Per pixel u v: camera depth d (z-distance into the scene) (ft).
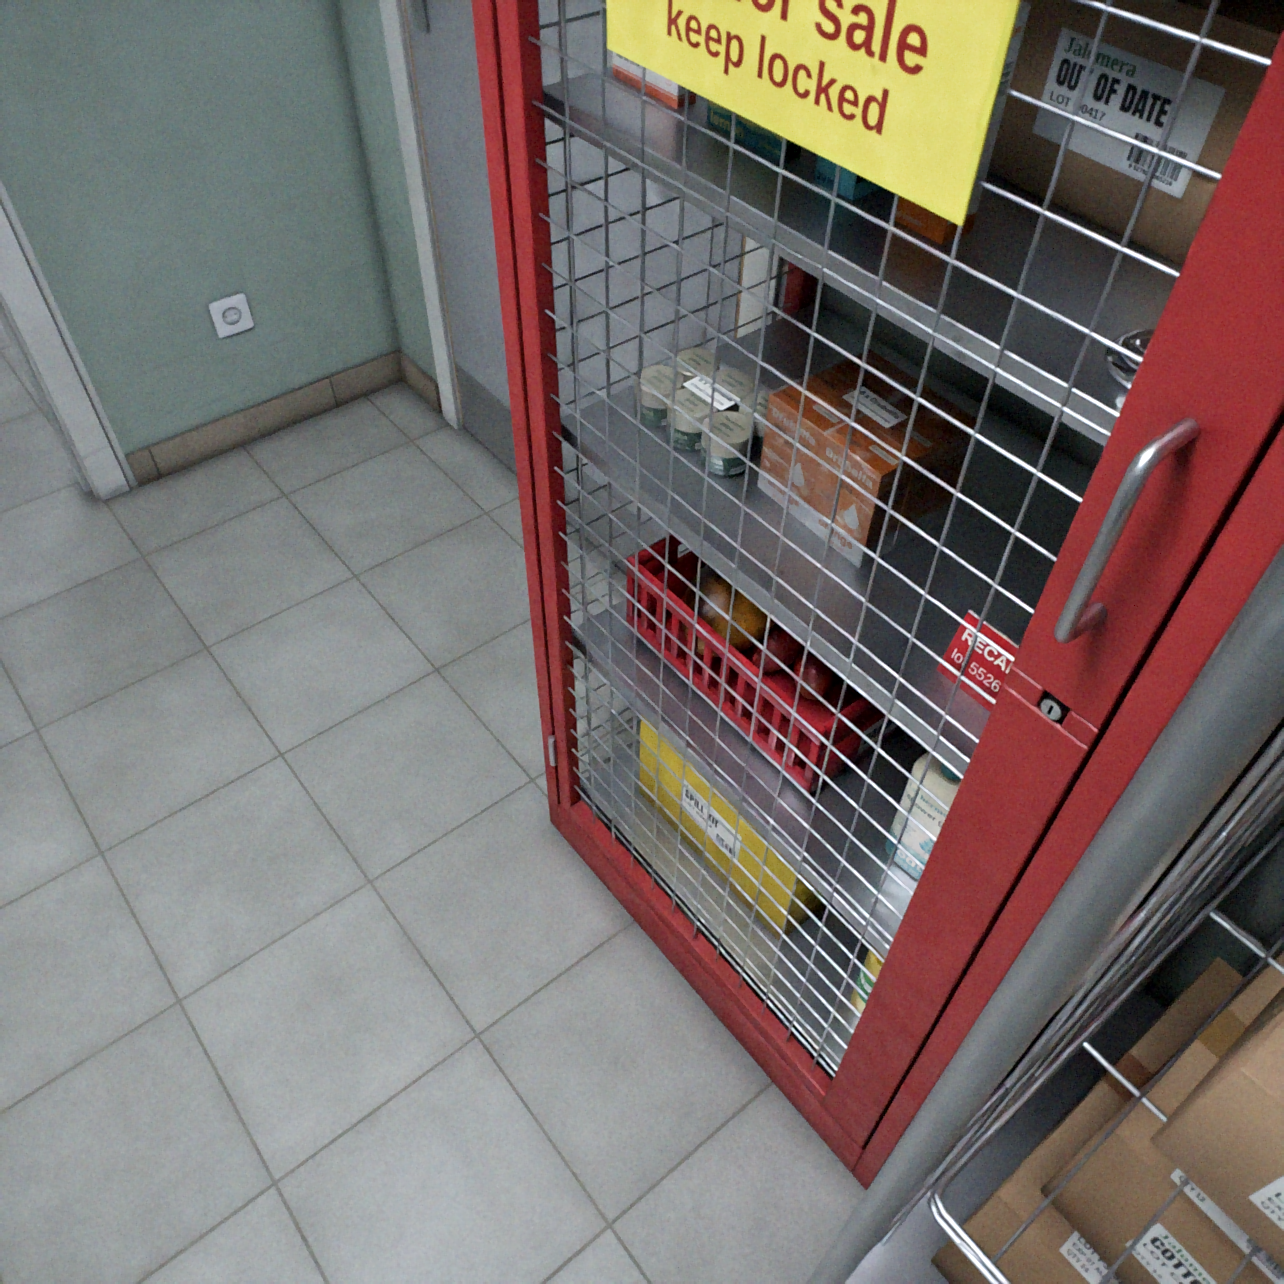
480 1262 4.580
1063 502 3.690
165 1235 4.625
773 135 2.741
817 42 2.069
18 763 6.252
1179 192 2.370
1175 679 2.079
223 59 6.562
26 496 7.824
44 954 5.469
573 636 4.825
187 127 6.665
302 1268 4.552
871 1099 4.279
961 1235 2.193
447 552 7.515
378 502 7.856
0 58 5.844
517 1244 4.629
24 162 6.215
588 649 4.533
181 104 6.564
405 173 7.129
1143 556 2.015
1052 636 2.299
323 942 5.543
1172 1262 2.958
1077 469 3.813
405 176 7.149
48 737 6.381
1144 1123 2.924
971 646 2.573
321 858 5.872
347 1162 4.836
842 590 3.383
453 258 7.165
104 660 6.791
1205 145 2.282
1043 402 2.186
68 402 7.194
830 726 3.927
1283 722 3.740
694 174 2.714
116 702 6.567
